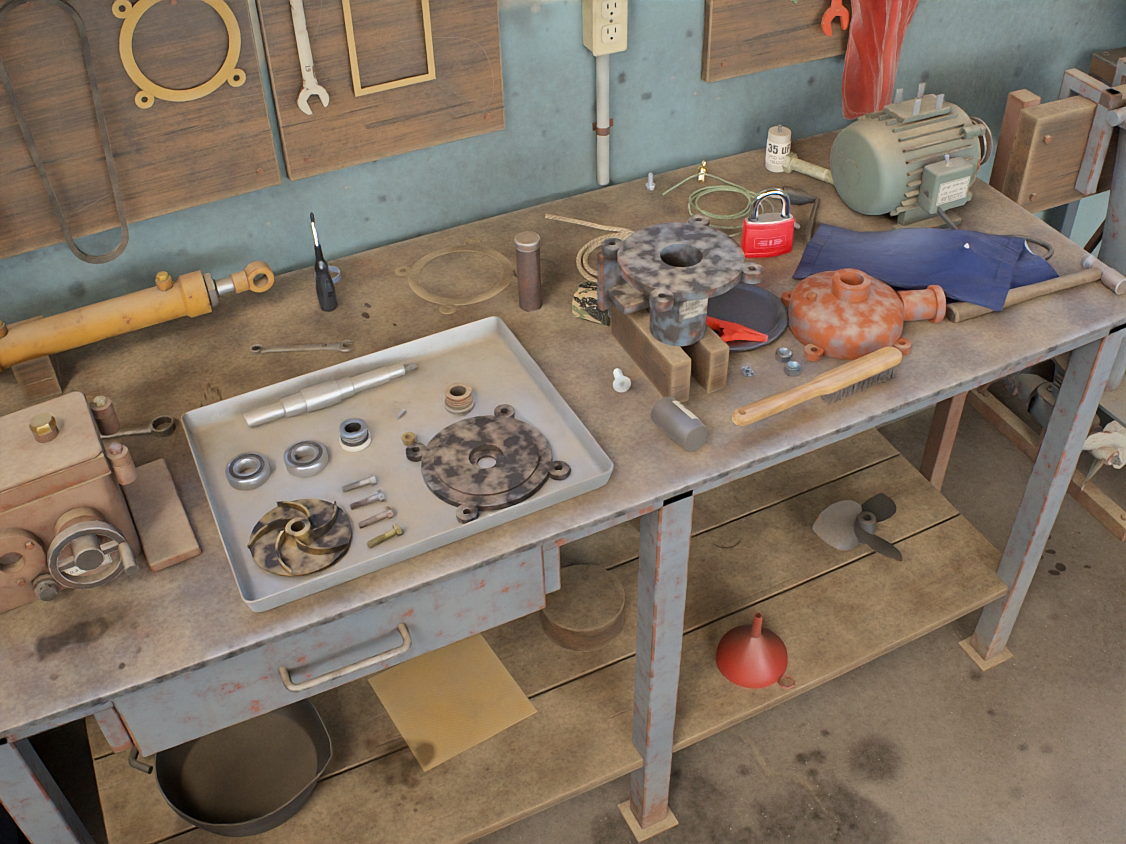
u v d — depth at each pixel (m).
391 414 1.390
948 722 2.010
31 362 1.396
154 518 1.244
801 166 1.816
